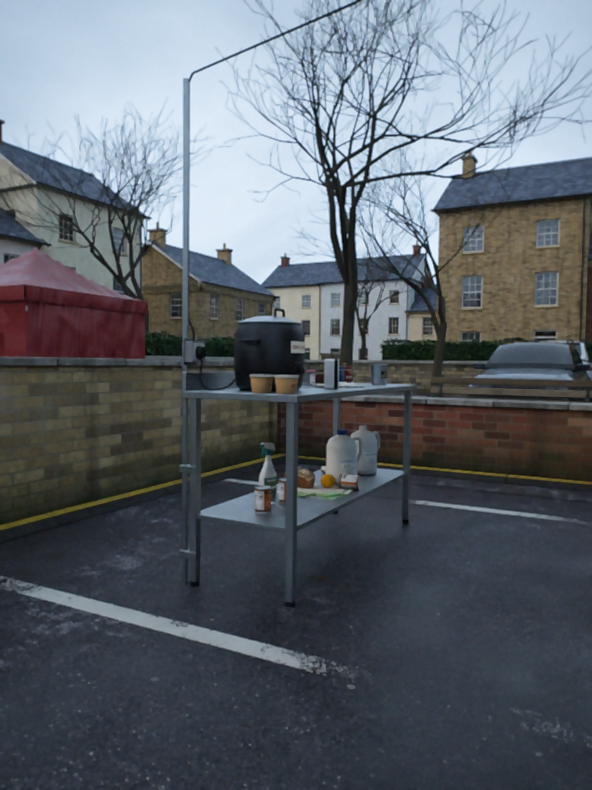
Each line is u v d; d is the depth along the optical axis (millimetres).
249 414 5969
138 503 4255
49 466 3881
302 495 3049
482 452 5465
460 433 5549
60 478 3961
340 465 3391
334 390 2857
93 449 4203
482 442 5462
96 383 4208
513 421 5333
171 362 4864
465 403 5492
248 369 2670
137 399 4572
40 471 3821
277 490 3210
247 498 3013
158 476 4809
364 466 3653
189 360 2658
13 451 3646
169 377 4890
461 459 5553
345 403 6060
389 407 5851
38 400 3792
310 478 3244
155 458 4772
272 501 2954
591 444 5056
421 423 5712
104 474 4301
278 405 6348
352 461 3411
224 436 5601
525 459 5299
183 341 2665
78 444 4085
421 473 5493
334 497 3021
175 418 4972
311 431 6245
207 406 5355
